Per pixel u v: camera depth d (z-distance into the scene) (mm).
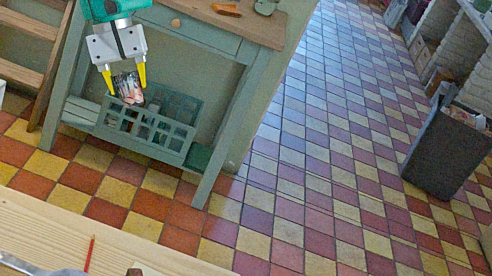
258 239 2497
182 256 1165
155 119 2378
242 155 2782
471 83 4063
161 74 2633
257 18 2258
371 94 4355
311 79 4167
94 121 2526
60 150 2497
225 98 2656
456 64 4854
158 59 2602
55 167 2396
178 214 2440
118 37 965
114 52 978
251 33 2109
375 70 4835
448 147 3246
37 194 2232
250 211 2639
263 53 2166
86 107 2591
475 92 4064
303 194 2912
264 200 2748
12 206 1107
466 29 4719
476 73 4048
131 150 2686
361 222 2902
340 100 4051
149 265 1113
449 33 4778
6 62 2500
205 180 2442
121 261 1095
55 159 2437
